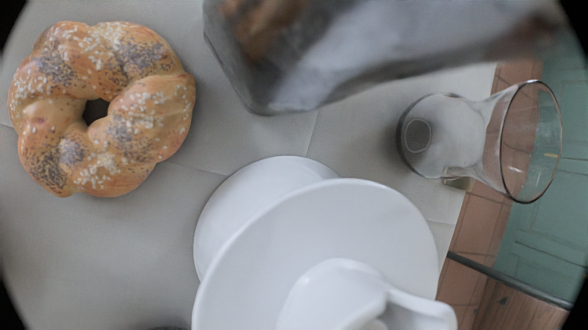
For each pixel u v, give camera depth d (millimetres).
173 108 126
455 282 1344
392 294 86
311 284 97
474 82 215
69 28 105
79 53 106
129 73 119
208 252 147
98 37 111
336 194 100
